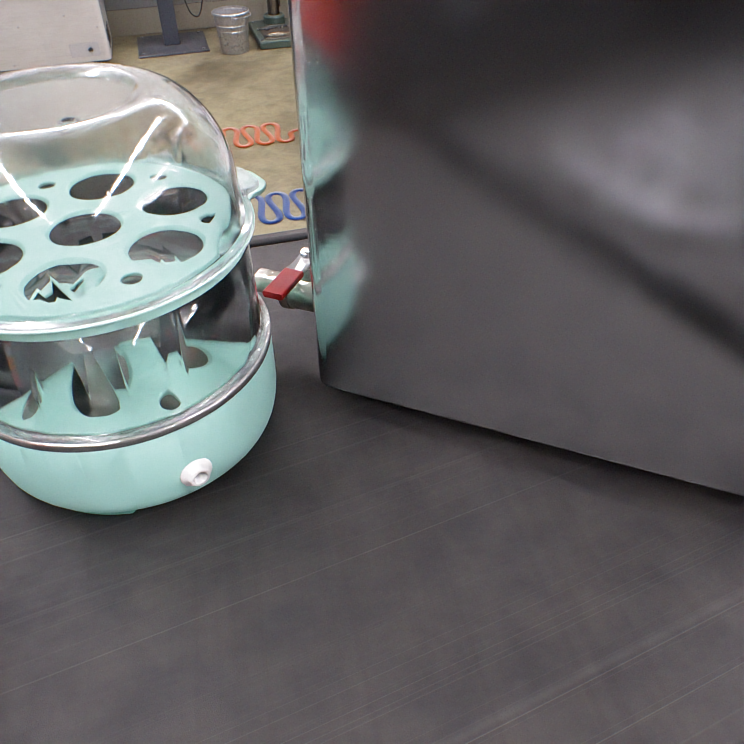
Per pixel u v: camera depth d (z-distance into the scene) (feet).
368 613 1.199
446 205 1.192
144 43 13.876
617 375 1.267
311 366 1.696
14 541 1.321
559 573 1.252
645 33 0.926
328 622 1.187
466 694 1.091
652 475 1.420
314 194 1.280
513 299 1.254
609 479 1.414
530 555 1.282
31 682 1.114
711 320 1.134
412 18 1.028
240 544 1.310
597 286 1.176
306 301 1.650
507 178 1.122
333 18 1.072
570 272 1.179
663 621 1.178
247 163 9.610
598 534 1.314
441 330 1.358
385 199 1.230
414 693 1.093
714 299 1.111
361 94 1.130
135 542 1.316
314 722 1.062
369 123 1.155
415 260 1.283
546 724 1.054
